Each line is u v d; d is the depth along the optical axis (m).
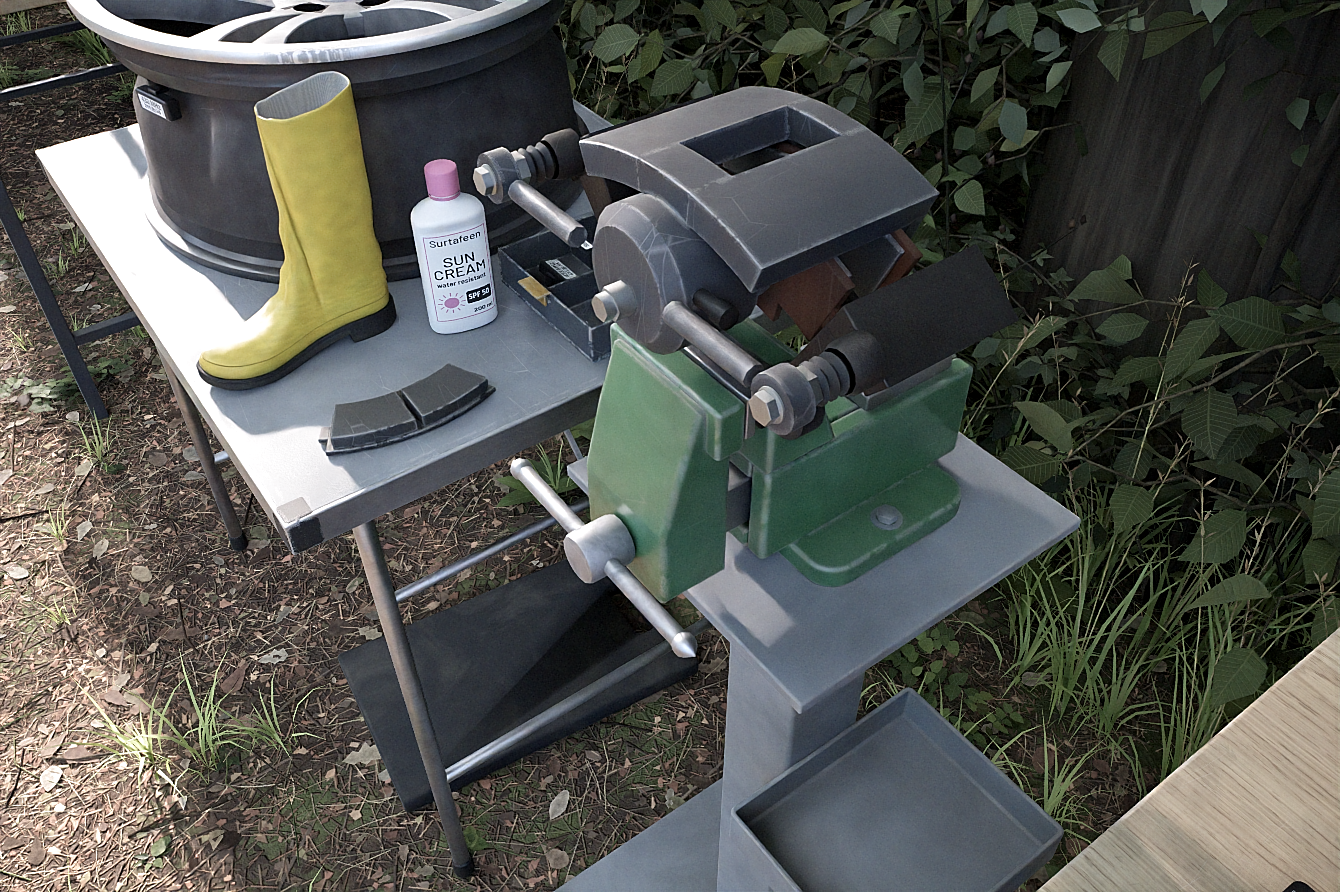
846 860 0.872
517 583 1.707
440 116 1.078
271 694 1.515
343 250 0.984
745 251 0.481
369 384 1.001
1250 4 1.265
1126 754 1.429
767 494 0.646
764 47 1.631
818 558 0.688
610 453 0.629
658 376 0.585
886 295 0.490
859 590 0.692
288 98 0.929
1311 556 1.329
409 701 1.160
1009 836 0.888
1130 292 1.413
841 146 0.534
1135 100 1.438
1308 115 1.283
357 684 1.568
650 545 0.622
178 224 1.165
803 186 0.510
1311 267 1.362
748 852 0.867
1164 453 1.642
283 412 0.972
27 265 1.807
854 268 0.567
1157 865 0.538
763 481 0.640
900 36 1.615
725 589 0.692
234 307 1.089
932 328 0.494
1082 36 1.609
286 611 1.702
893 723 0.965
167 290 1.111
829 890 0.854
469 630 1.639
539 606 1.673
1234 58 1.306
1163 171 1.433
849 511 0.718
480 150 1.109
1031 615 1.699
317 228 0.958
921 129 1.662
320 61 0.962
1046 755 1.415
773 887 0.853
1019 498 0.753
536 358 1.030
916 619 0.675
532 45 1.150
